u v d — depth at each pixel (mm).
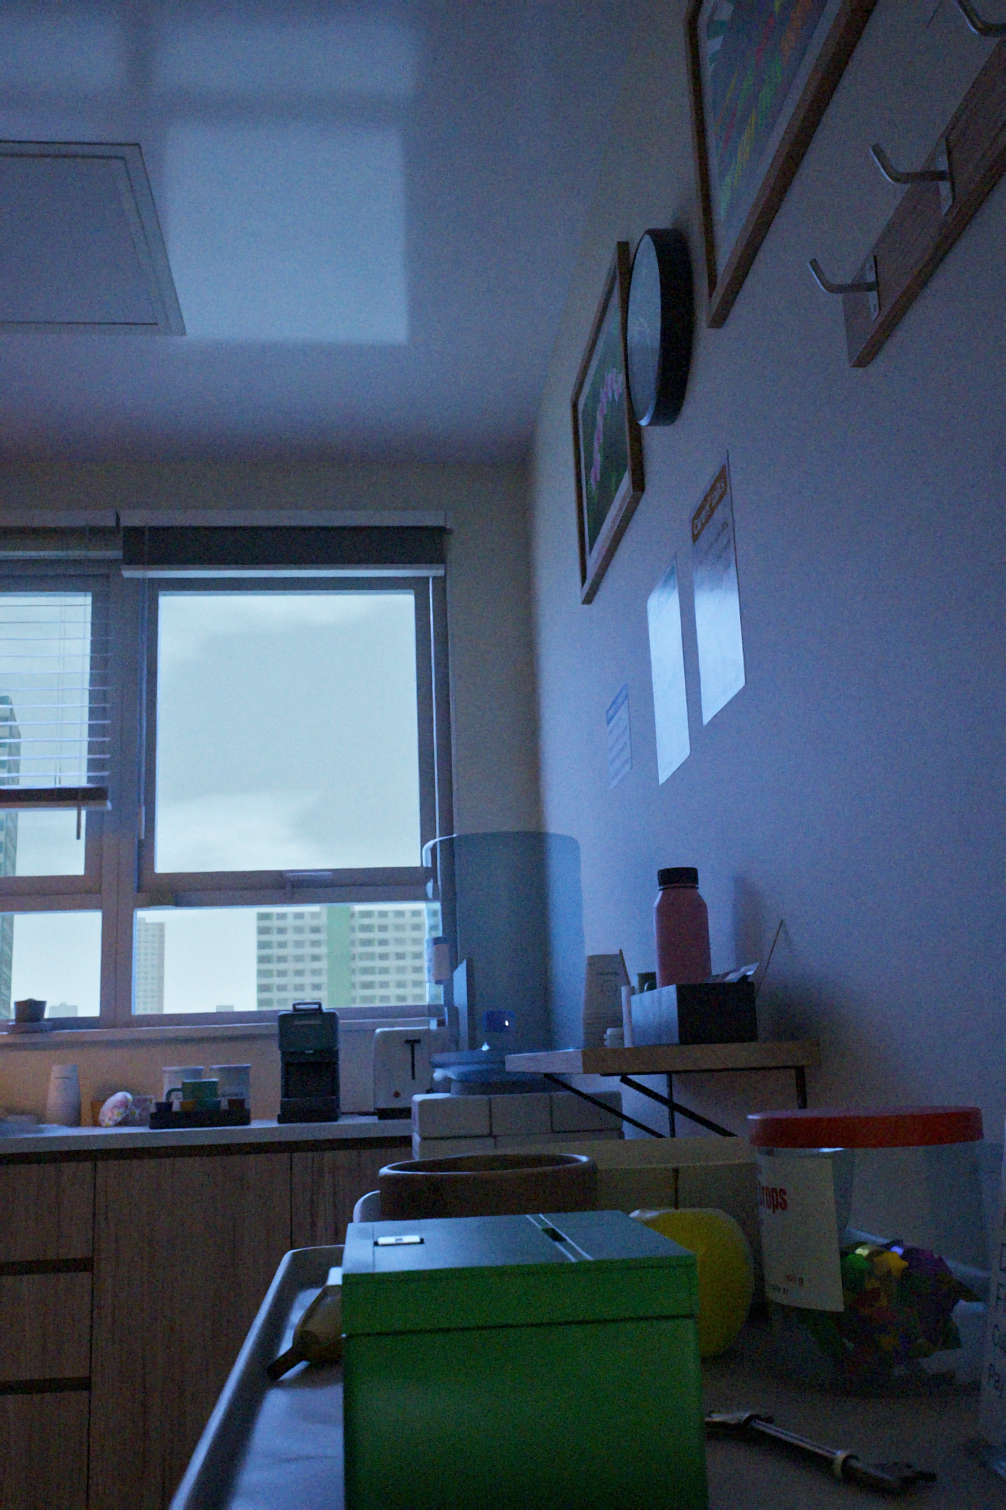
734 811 1703
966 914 1047
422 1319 424
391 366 3263
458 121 2423
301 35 2206
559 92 2360
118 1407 2727
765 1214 671
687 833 1955
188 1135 2838
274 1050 3422
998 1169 994
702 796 1864
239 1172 2843
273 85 2316
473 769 3623
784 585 1486
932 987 1113
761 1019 1601
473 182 2592
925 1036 1128
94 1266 2779
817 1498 482
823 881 1375
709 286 1709
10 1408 2709
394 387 3365
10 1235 2777
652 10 2091
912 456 1135
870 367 1225
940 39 1066
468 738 3639
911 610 1143
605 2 2162
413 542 3689
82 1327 2752
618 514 2329
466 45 2242
